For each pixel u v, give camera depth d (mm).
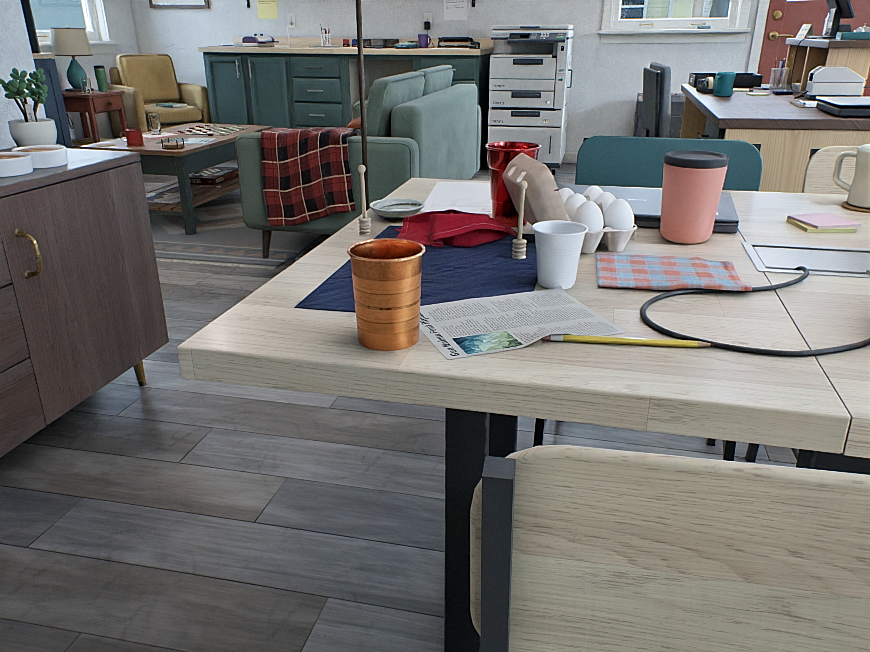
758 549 451
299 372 726
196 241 3806
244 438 1984
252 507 1699
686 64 5609
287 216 3338
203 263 3461
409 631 1351
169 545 1577
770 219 1242
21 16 2142
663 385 666
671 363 710
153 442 1968
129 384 2288
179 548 1568
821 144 2512
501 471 437
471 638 1150
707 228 1088
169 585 1466
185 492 1755
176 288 3132
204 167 4012
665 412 651
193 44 6451
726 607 479
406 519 1655
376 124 3267
